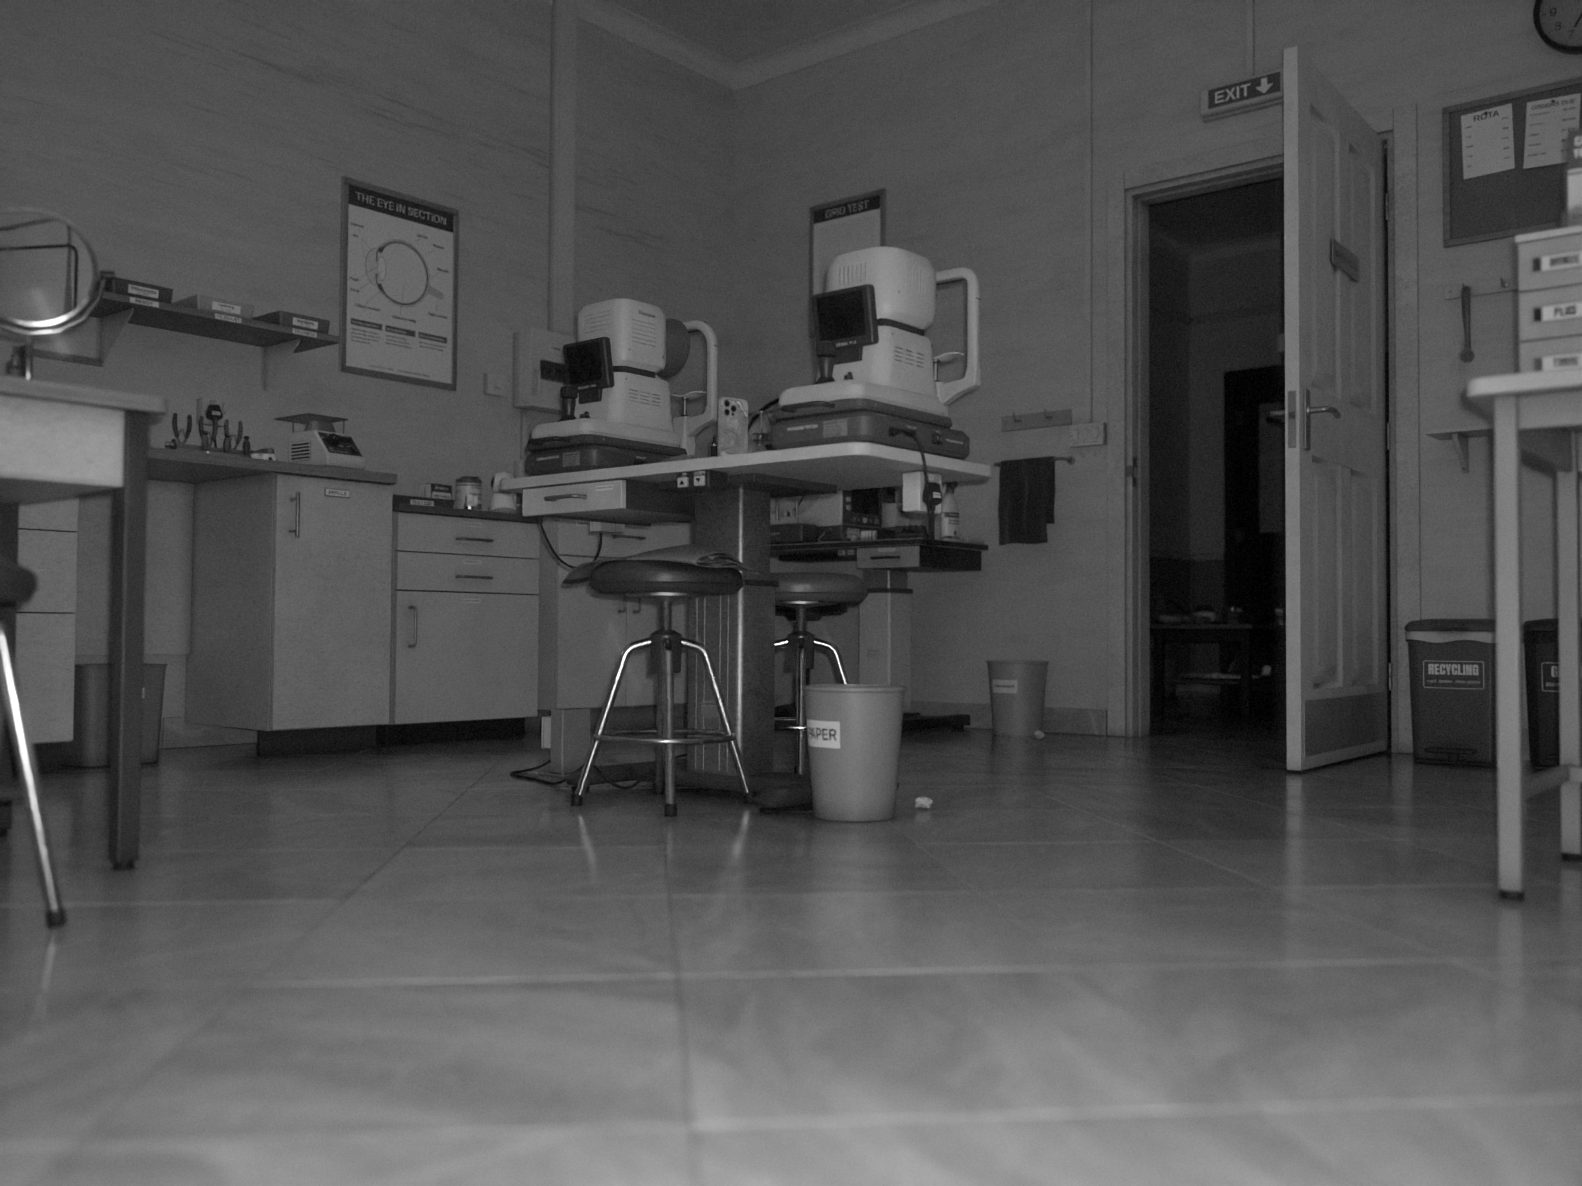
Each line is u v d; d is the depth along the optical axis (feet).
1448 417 14.373
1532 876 7.066
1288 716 12.370
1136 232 16.881
